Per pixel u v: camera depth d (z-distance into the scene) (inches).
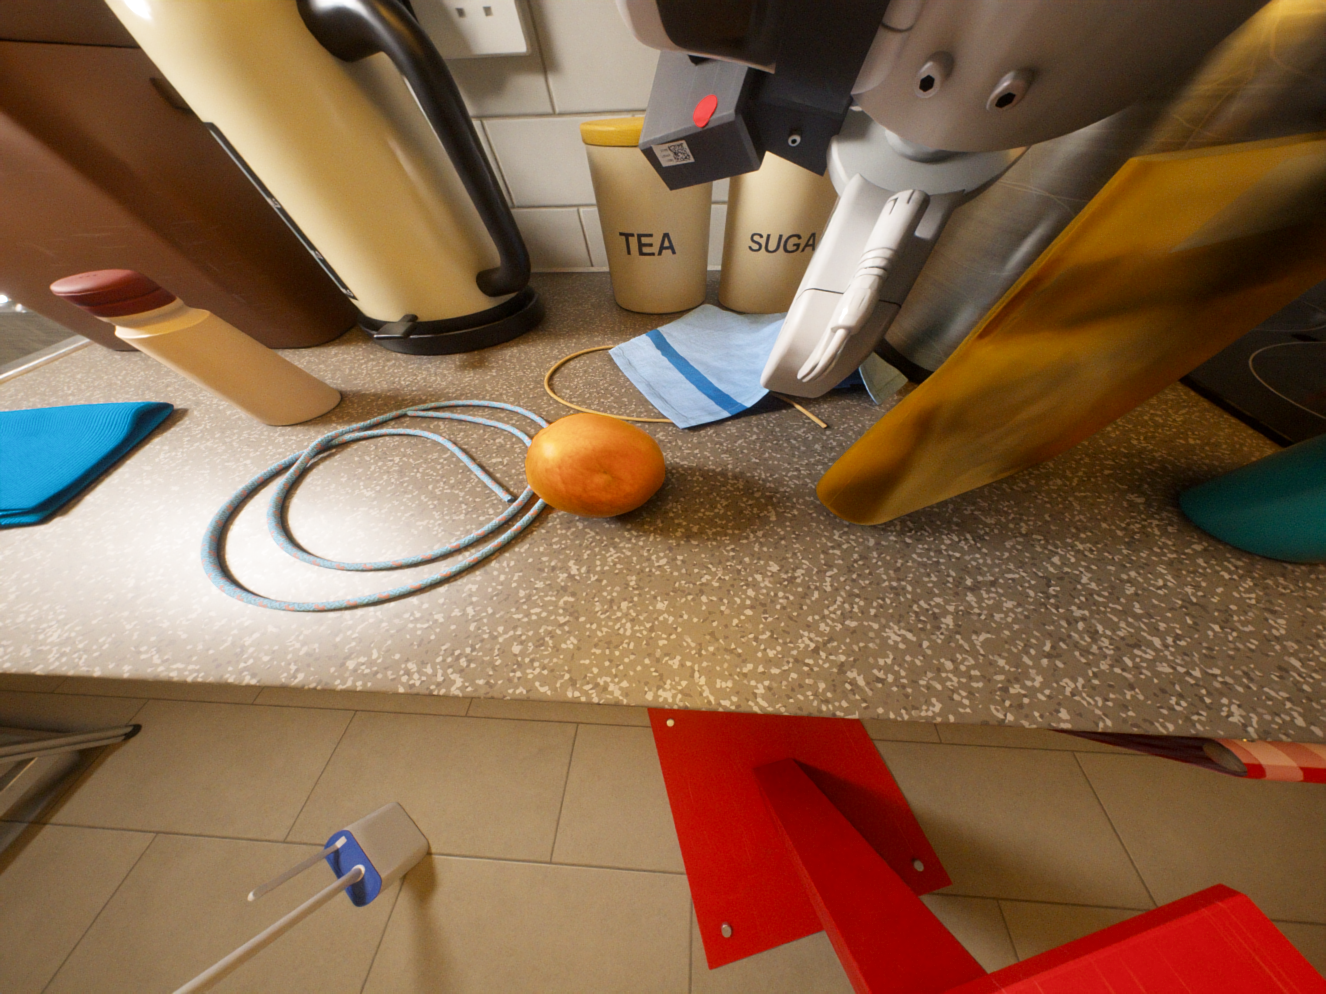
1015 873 25.64
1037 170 6.41
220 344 7.99
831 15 2.33
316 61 6.89
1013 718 4.98
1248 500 6.15
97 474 8.70
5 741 28.53
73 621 6.31
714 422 9.46
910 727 31.52
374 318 11.64
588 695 5.32
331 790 29.78
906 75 2.61
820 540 6.97
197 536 7.46
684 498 7.77
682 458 8.59
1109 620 5.82
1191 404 9.40
